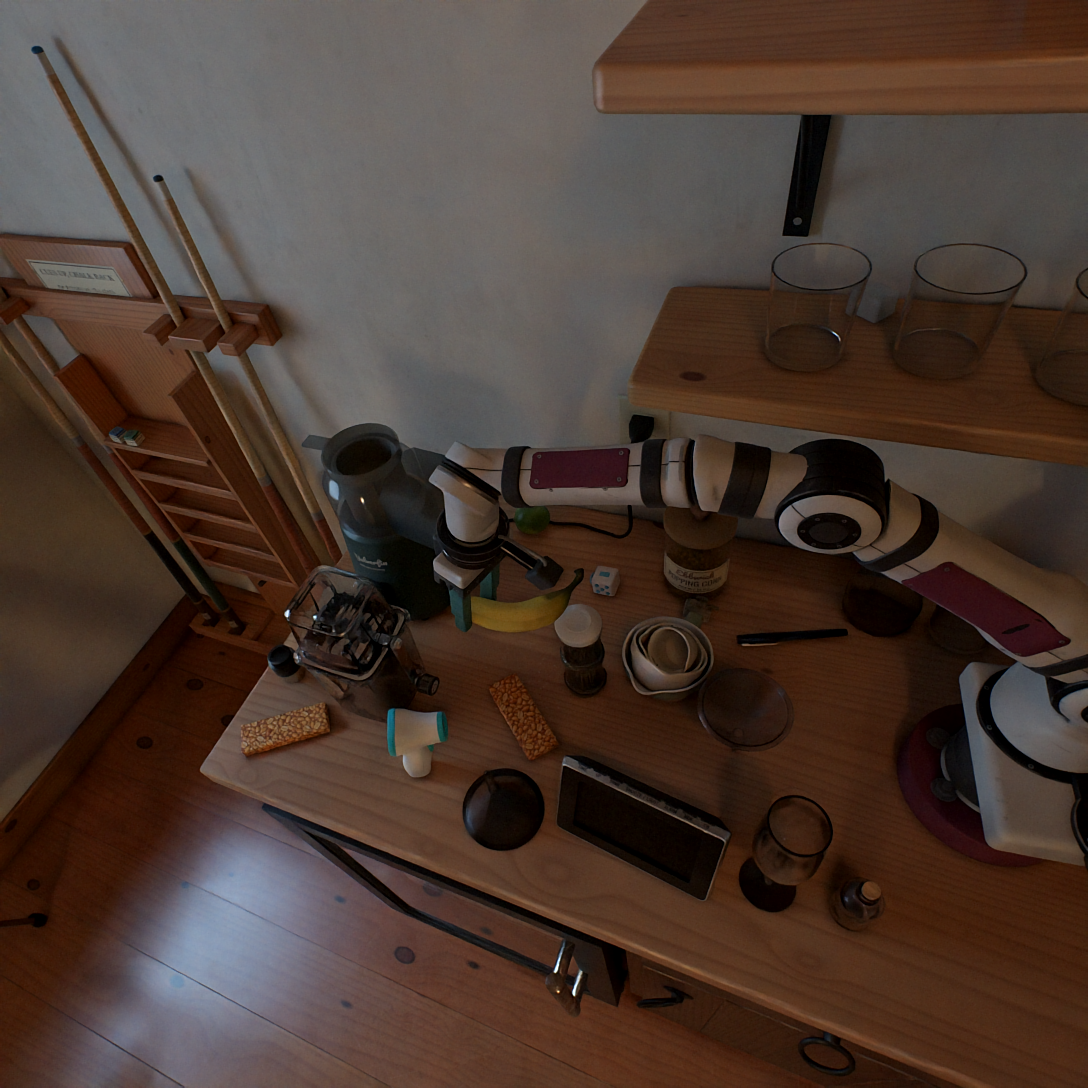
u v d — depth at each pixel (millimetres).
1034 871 736
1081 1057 637
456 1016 1483
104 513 1910
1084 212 602
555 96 688
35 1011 1607
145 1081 1488
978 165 604
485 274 882
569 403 999
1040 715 611
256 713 999
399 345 1036
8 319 1239
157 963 1636
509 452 585
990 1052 648
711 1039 1396
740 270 754
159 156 930
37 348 1329
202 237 1016
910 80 367
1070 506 827
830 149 636
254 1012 1543
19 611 1745
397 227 876
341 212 890
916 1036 663
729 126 652
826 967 709
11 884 1810
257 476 1356
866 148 625
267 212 935
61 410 1498
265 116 825
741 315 729
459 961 1549
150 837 1839
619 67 420
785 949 724
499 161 761
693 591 986
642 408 947
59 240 1125
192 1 751
